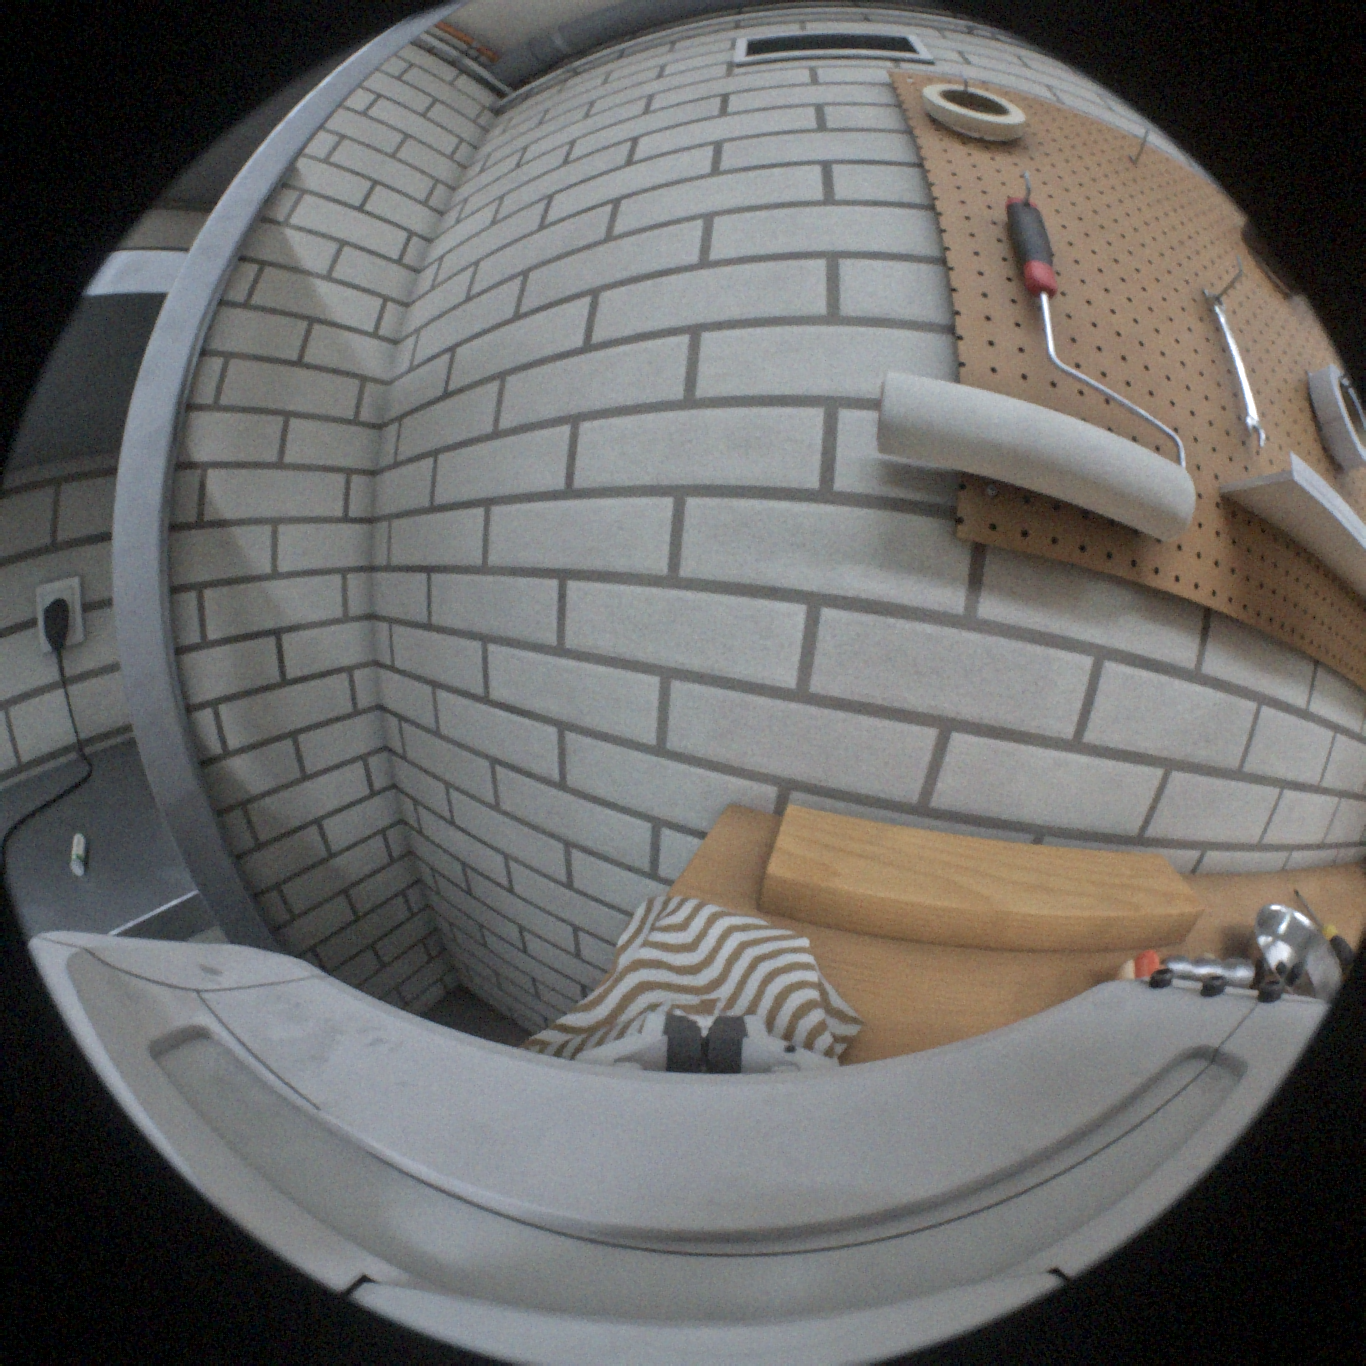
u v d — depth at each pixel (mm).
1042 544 225
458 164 317
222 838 318
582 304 336
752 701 360
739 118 197
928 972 189
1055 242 134
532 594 430
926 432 200
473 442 425
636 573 377
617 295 320
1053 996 145
